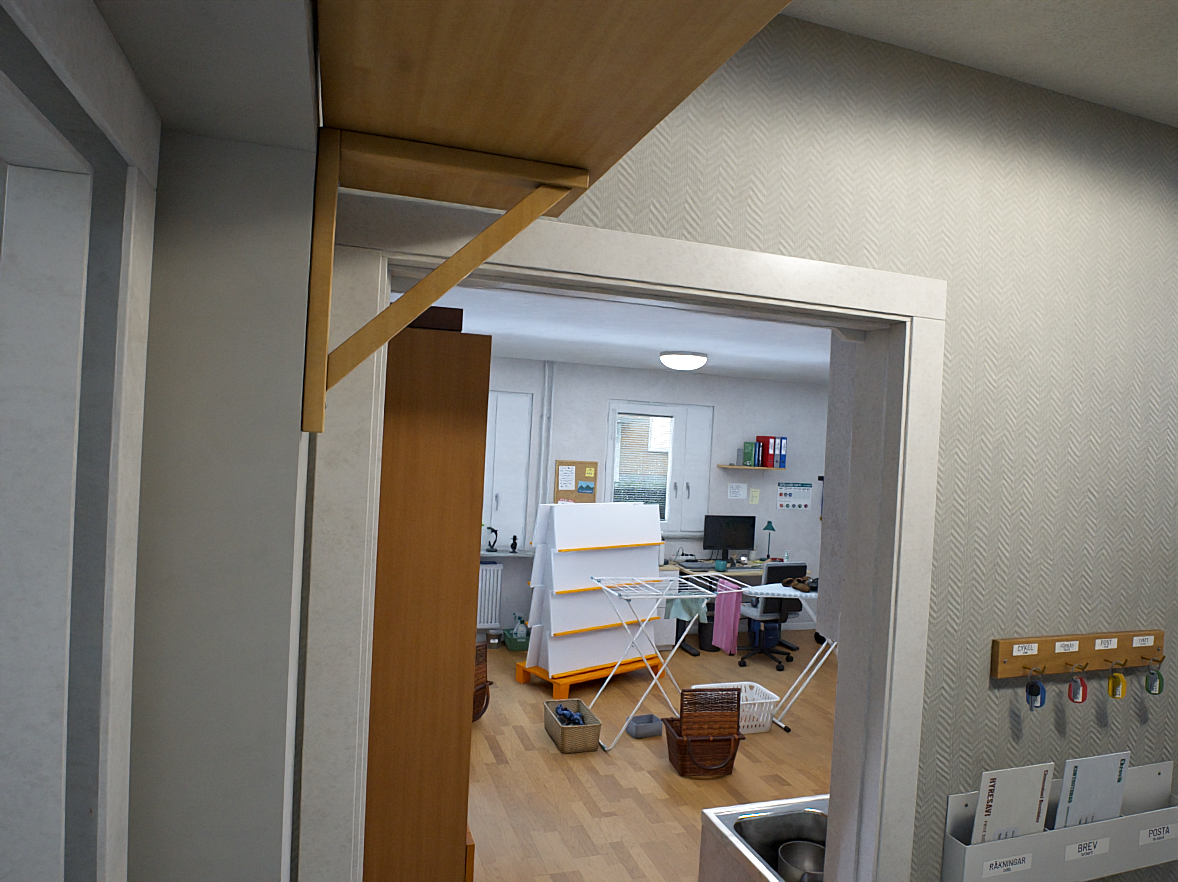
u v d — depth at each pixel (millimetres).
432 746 1342
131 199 571
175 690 671
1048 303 1291
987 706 1267
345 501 926
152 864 667
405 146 733
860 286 1157
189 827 676
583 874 3106
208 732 680
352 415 927
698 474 7173
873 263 1173
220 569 681
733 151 1092
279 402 694
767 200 1112
